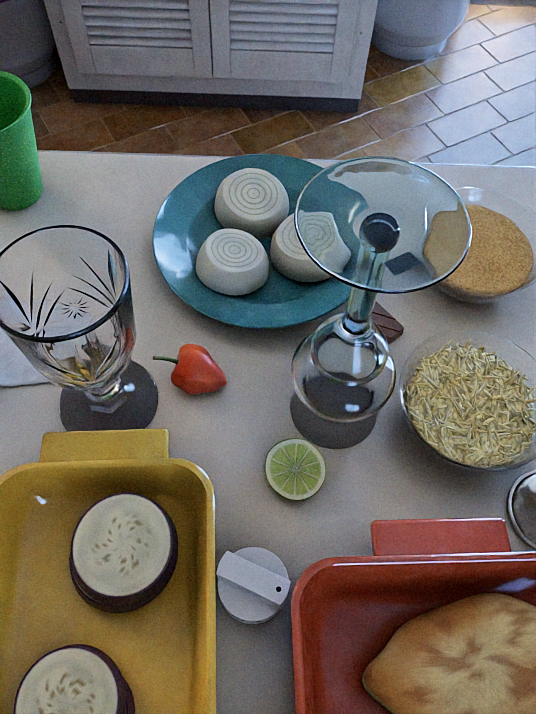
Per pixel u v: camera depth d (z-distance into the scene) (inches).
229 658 17.05
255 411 20.57
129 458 17.92
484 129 71.80
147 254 23.55
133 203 24.74
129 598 16.20
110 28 63.52
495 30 80.66
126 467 17.79
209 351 21.61
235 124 71.27
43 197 24.78
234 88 69.80
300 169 24.76
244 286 21.88
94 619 17.18
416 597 17.55
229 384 21.02
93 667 15.77
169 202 23.71
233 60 65.89
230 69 66.80
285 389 20.98
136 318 22.19
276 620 17.54
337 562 16.21
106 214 24.44
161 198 24.90
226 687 16.71
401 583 17.13
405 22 72.21
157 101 72.02
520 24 81.39
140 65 66.63
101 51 65.34
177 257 22.71
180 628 17.12
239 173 23.59
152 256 23.51
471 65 77.20
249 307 21.81
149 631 17.07
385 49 77.48
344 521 18.91
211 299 21.85
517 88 75.35
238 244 22.29
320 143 70.12
